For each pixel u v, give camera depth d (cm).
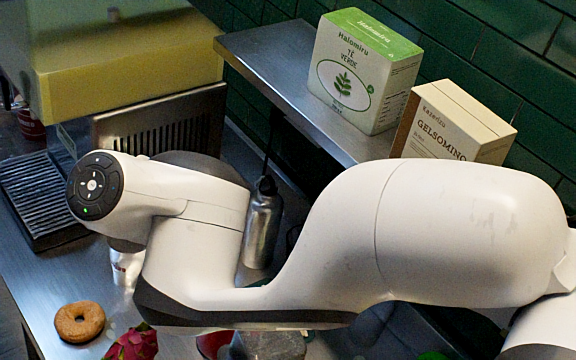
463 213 41.2
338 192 48.6
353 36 89.8
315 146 131.3
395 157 89.7
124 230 64.1
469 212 41.1
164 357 113.2
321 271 48.8
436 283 43.0
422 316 116.8
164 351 114.2
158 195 61.3
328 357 118.7
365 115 93.3
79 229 128.8
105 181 61.1
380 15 105.8
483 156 78.3
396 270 44.4
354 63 91.4
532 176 42.6
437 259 42.1
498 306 42.9
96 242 130.8
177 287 60.4
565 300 40.6
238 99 149.9
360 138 93.8
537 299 42.8
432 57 99.7
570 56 81.7
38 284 120.7
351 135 94.0
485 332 108.8
